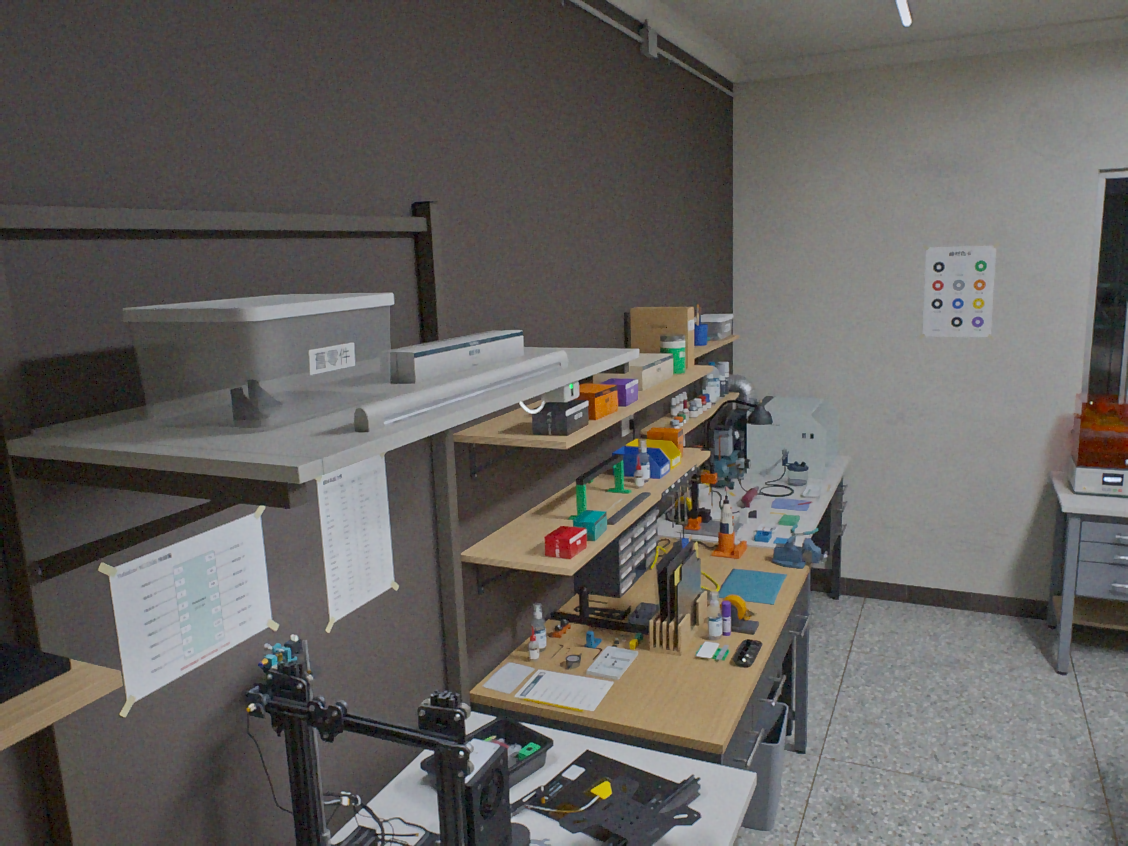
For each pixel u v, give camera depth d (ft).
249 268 4.771
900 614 14.139
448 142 6.525
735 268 14.686
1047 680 11.882
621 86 9.665
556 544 6.753
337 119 5.373
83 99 3.834
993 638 13.177
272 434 3.366
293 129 5.029
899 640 13.227
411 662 6.407
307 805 4.708
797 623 9.342
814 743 10.599
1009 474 13.533
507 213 7.413
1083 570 11.638
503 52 7.218
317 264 5.270
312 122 5.170
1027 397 13.222
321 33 5.205
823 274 14.113
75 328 3.851
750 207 14.390
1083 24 11.879
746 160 14.272
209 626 4.628
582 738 6.393
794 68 13.627
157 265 4.227
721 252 13.964
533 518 7.803
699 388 13.165
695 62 12.172
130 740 4.216
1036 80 12.395
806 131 13.803
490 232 7.164
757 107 14.041
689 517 11.229
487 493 7.330
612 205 9.591
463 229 6.778
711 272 13.471
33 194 3.650
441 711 4.149
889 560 14.554
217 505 3.086
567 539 6.700
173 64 4.255
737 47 12.680
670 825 5.085
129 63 4.034
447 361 4.822
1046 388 13.091
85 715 3.988
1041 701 11.356
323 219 5.135
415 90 6.108
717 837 5.271
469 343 5.013
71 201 3.806
